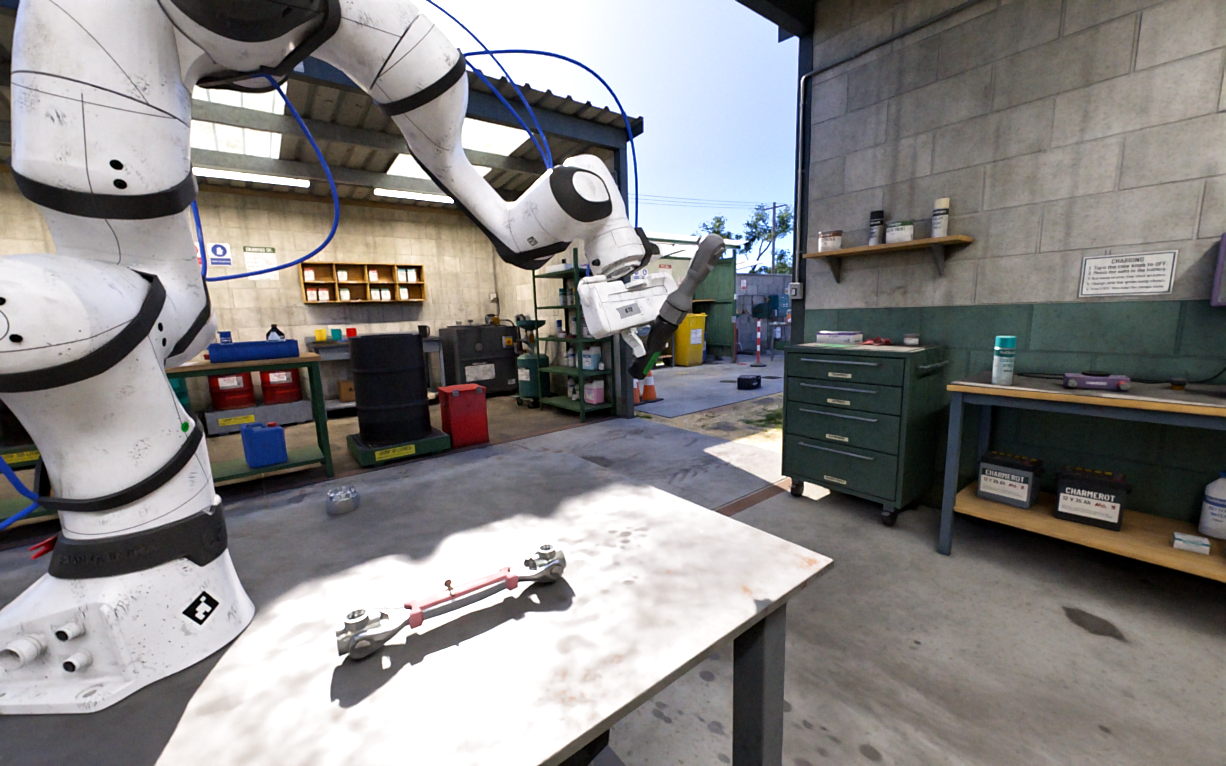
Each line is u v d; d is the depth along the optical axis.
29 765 0.355
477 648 0.461
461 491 0.876
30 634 0.414
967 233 2.337
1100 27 1.907
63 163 0.375
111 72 0.381
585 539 0.674
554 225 0.653
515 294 6.733
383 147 4.282
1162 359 1.886
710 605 0.514
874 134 2.613
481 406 4.229
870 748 1.221
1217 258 1.750
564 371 5.131
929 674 1.456
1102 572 1.953
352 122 4.037
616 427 4.672
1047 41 2.032
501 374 6.633
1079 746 1.207
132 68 0.391
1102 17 1.899
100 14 0.375
